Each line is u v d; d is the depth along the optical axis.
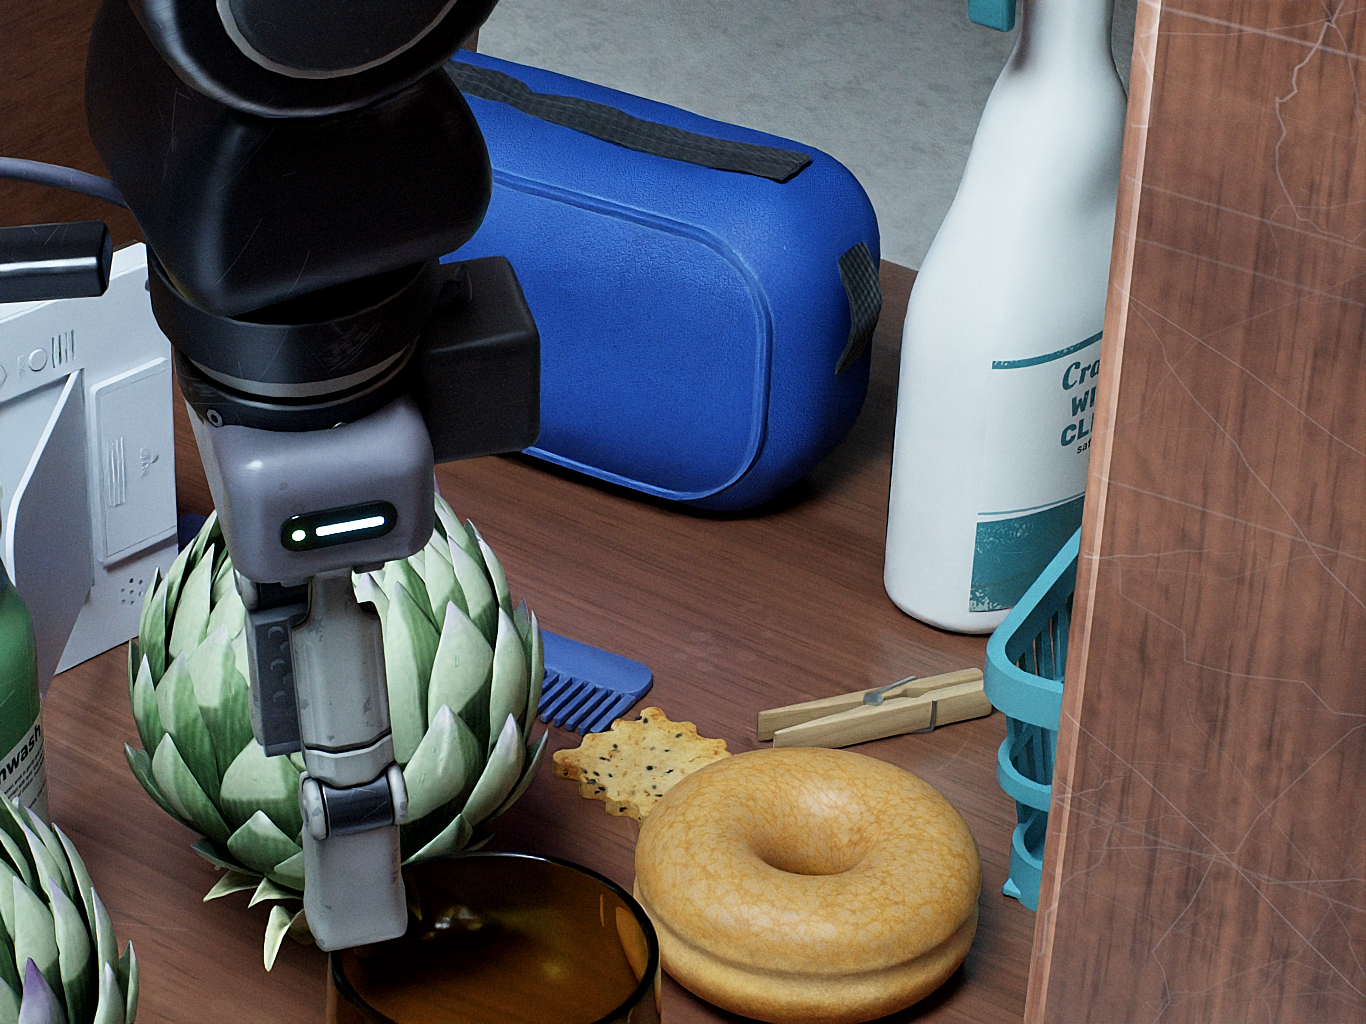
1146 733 0.385
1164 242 0.358
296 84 0.500
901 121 1.338
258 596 0.648
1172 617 0.376
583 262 1.121
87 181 0.549
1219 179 0.351
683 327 1.114
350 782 0.604
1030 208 1.049
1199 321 0.359
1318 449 0.357
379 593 0.876
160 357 1.052
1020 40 1.052
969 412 1.066
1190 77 0.348
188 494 1.166
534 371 0.578
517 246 1.132
